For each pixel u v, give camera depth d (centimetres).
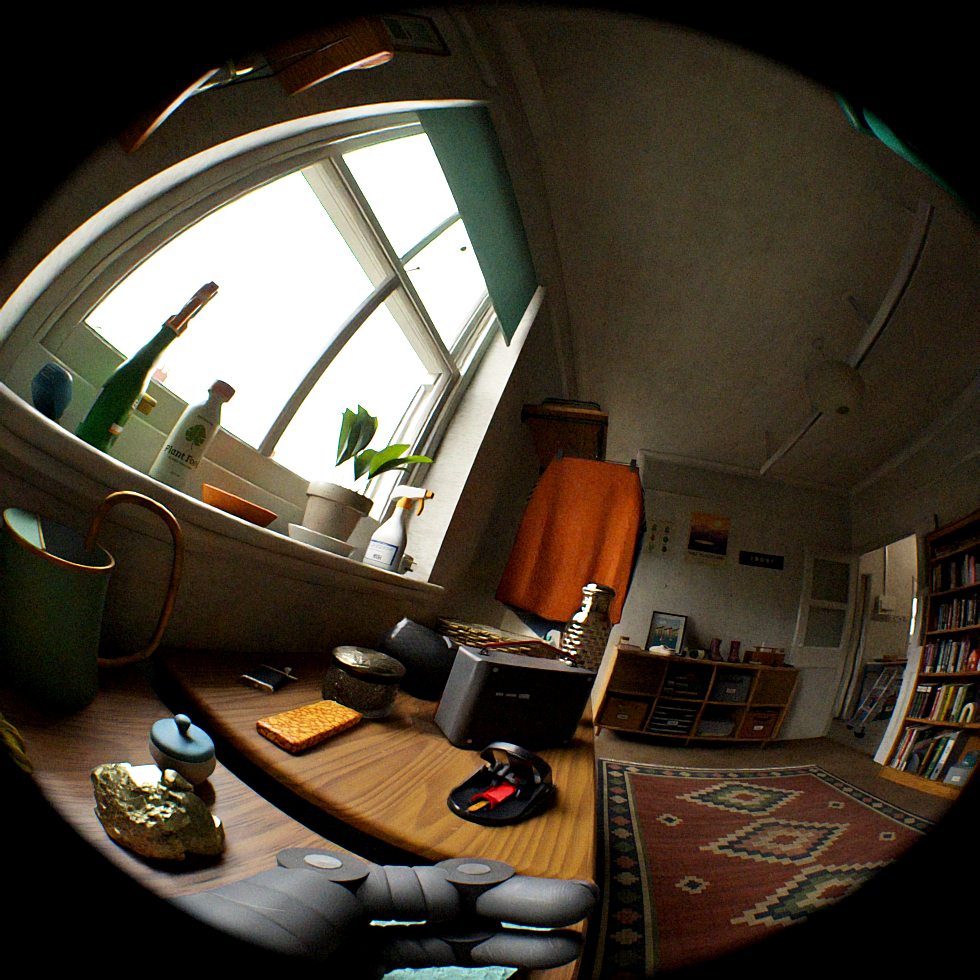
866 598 257.9
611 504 119.0
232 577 35.5
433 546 92.8
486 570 134.2
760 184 64.5
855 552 225.4
